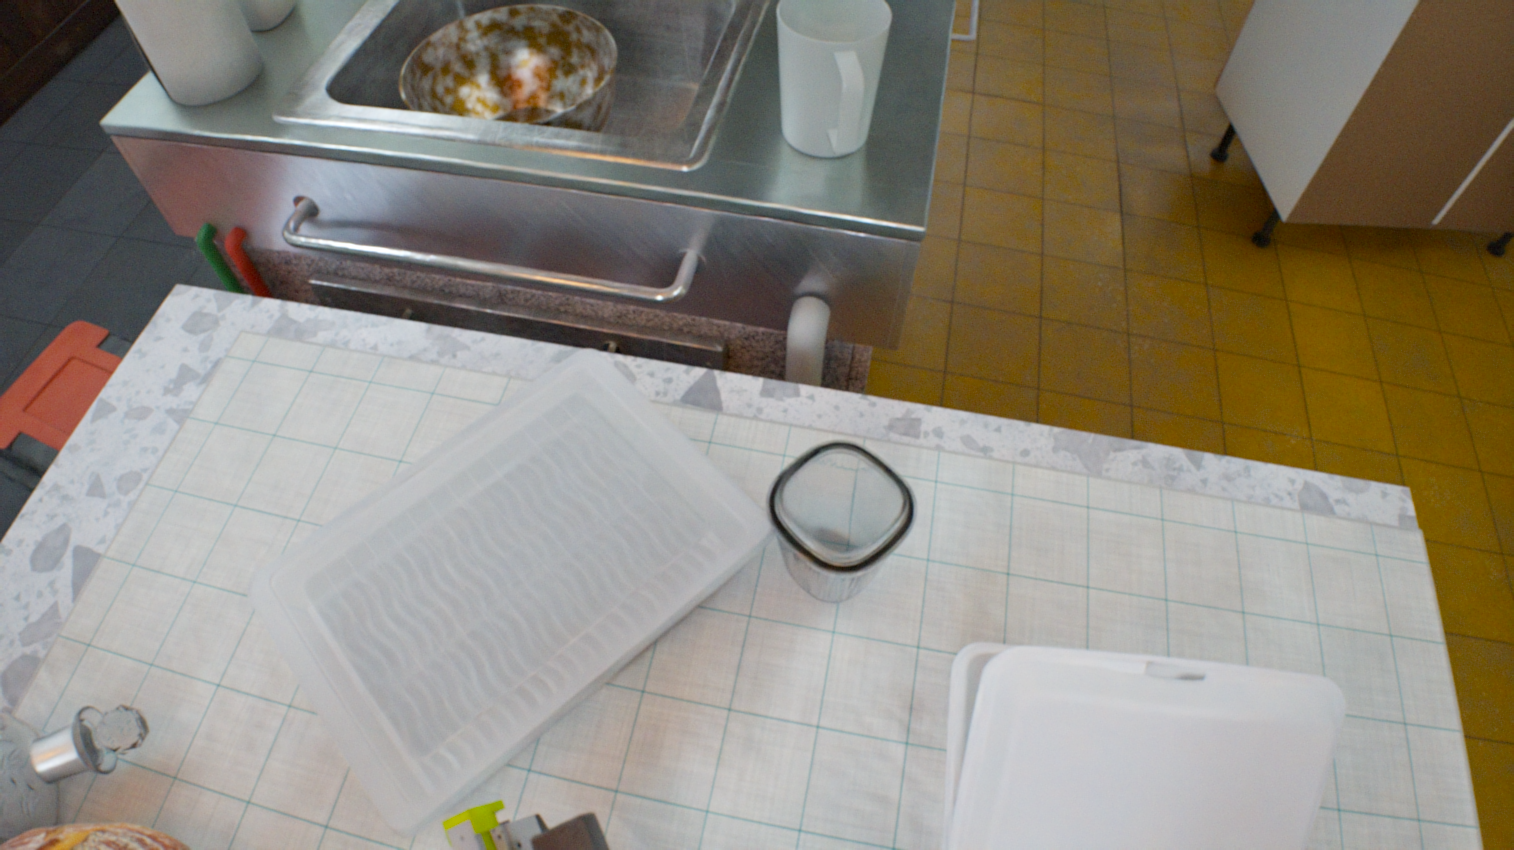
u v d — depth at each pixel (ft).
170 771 1.978
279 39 3.226
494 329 3.437
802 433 2.558
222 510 2.392
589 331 3.315
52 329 6.199
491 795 1.980
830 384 3.357
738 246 2.854
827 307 2.972
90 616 2.198
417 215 3.051
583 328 3.307
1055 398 5.886
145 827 1.793
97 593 2.236
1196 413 5.826
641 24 3.571
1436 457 5.631
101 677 2.103
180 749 2.010
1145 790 1.607
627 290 2.851
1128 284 6.489
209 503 2.404
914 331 6.202
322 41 3.208
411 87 3.261
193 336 2.762
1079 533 2.379
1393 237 6.868
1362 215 6.132
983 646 2.051
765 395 2.640
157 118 2.956
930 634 2.217
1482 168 5.709
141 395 2.625
